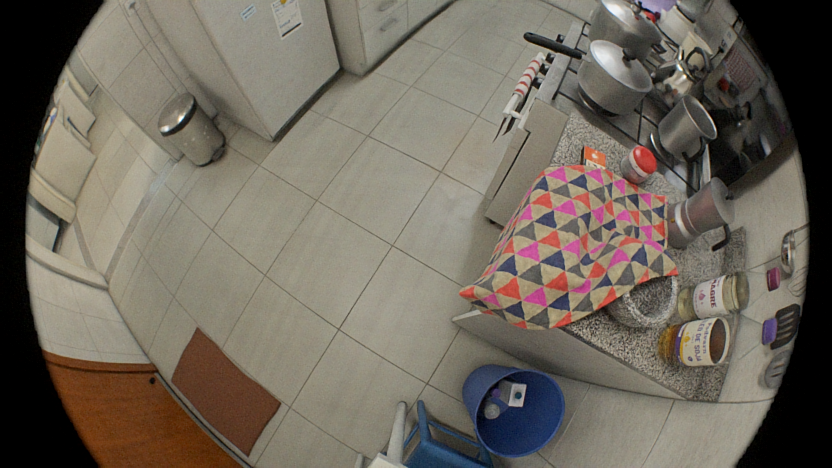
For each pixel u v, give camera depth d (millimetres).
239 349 1202
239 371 1159
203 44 841
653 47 515
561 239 431
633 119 624
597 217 458
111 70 710
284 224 1395
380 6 1300
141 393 852
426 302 1292
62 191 1224
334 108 1617
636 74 485
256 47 982
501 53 1803
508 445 817
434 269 1337
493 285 435
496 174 1006
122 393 722
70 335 599
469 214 1420
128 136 1634
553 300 417
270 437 1076
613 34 562
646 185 498
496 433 933
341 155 1514
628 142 597
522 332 634
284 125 1545
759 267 318
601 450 549
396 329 1255
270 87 1207
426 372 1199
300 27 1119
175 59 1086
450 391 1173
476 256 1357
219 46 817
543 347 664
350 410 1140
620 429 540
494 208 1214
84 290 965
